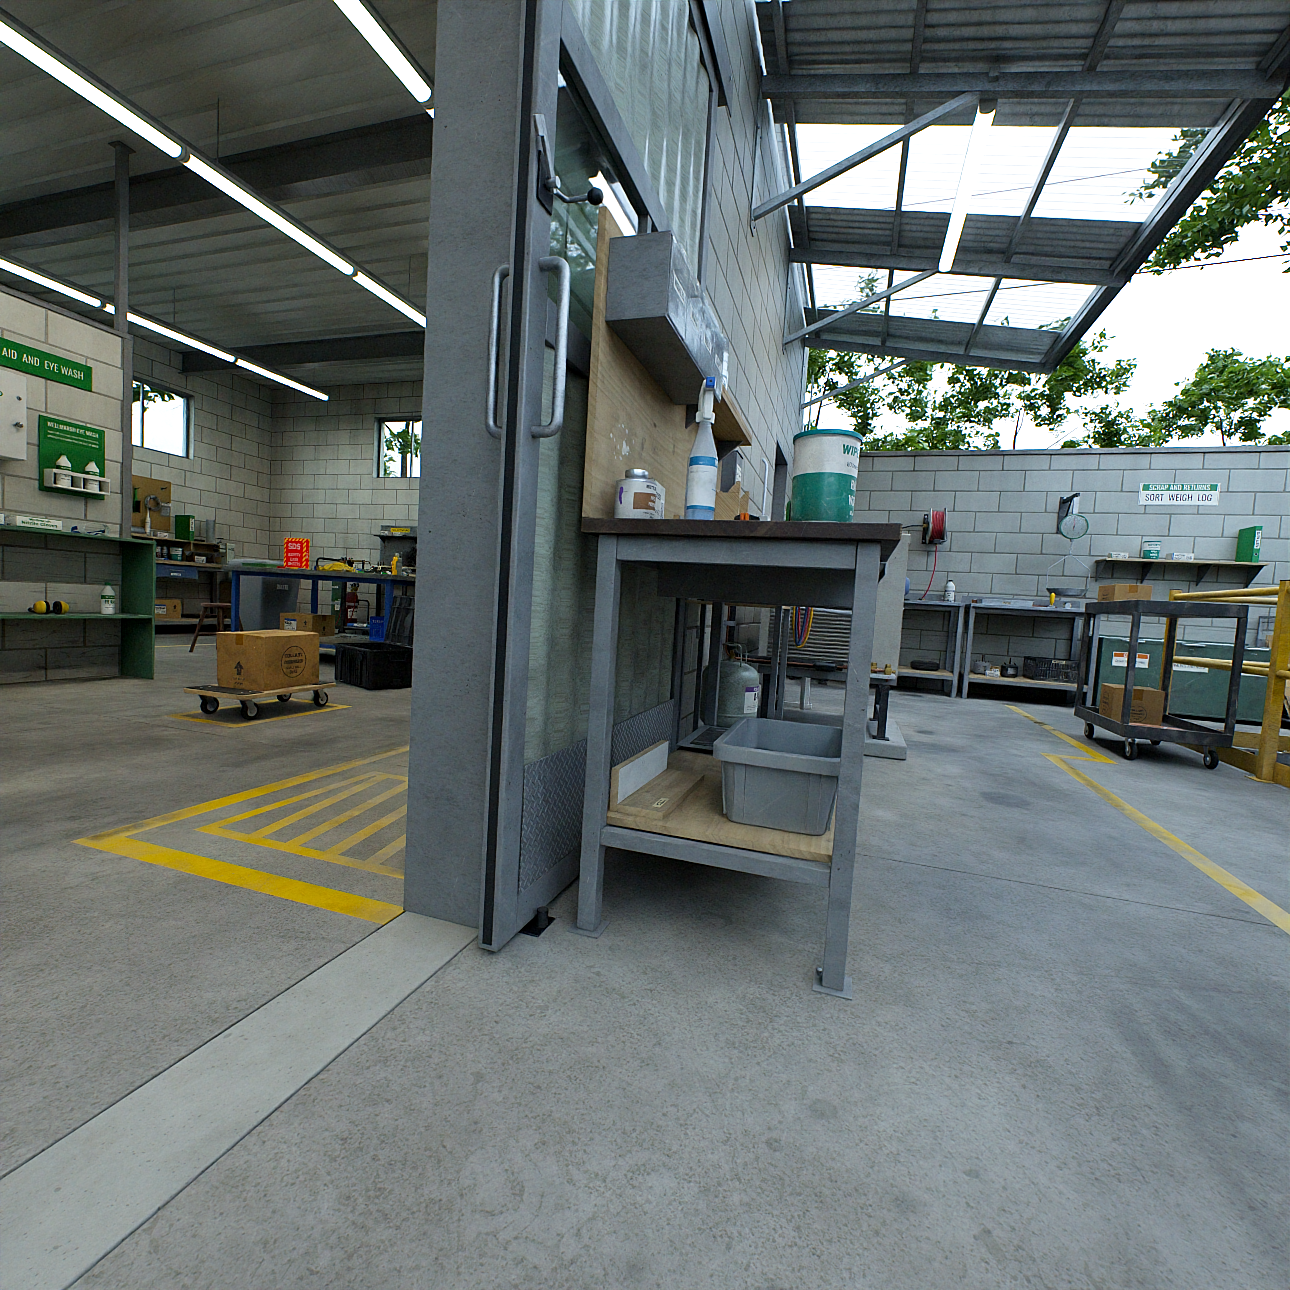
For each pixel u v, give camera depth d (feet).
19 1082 2.757
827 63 10.406
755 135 10.627
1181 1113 2.994
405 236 15.899
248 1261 2.091
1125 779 9.755
